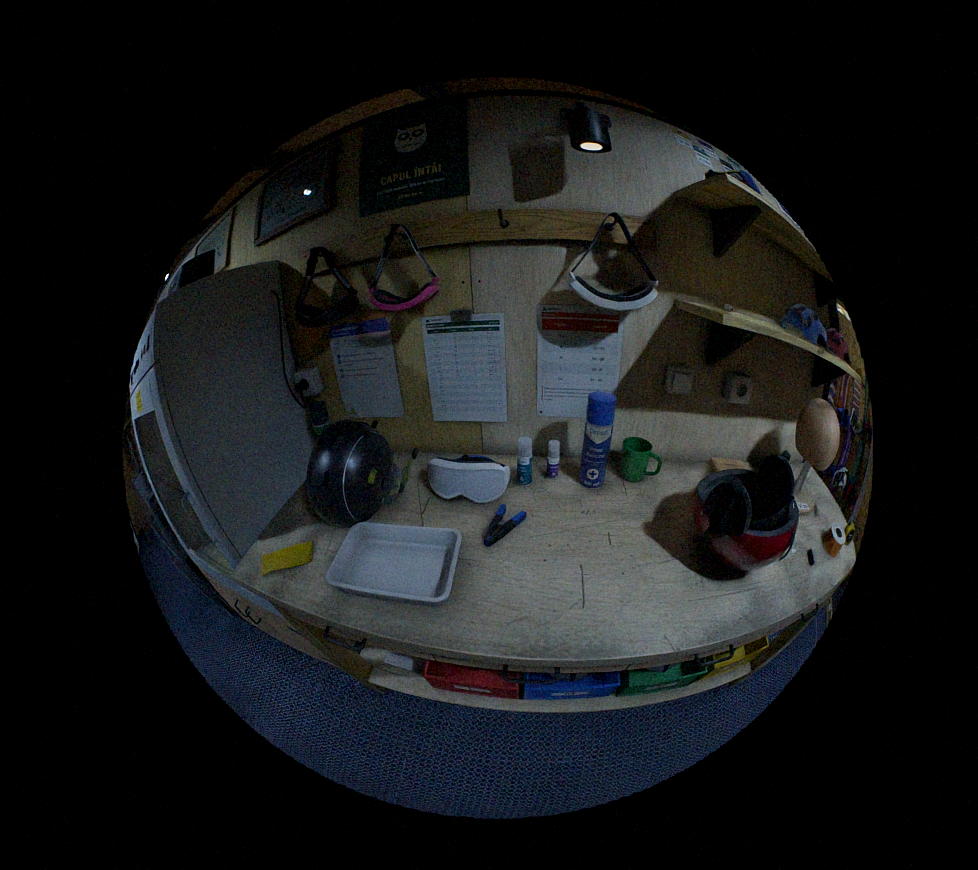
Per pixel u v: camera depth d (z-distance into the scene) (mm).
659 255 573
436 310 724
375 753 678
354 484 600
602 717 846
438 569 557
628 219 526
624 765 589
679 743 595
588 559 565
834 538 380
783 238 342
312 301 731
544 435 871
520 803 464
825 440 439
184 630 791
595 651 398
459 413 863
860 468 913
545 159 483
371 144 456
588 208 543
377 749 701
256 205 525
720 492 442
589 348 723
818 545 439
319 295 721
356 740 718
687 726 670
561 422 843
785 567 436
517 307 699
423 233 603
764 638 672
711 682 714
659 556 548
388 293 676
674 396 754
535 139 449
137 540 1077
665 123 291
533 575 542
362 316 748
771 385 670
